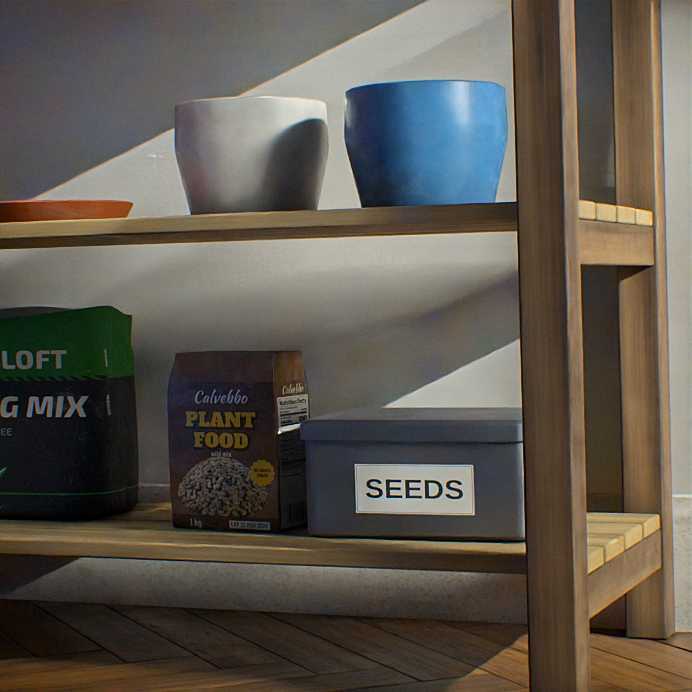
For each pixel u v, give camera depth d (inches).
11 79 82.04
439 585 74.95
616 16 69.27
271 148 66.92
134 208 79.99
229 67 77.95
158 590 79.89
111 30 80.01
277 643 70.96
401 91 63.02
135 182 79.91
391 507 63.92
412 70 74.85
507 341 73.86
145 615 77.76
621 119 69.38
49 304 81.83
